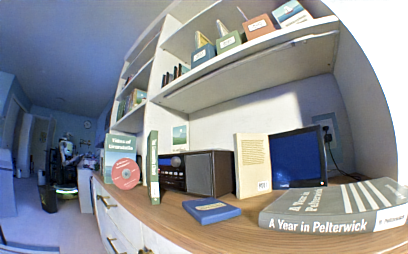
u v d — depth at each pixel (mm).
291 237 111
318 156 301
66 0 455
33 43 588
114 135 536
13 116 959
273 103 530
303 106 451
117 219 381
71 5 553
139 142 1203
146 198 327
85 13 756
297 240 101
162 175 445
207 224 181
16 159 1215
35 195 941
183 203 264
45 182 1645
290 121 477
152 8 1022
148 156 347
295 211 135
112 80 2176
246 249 108
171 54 793
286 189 338
